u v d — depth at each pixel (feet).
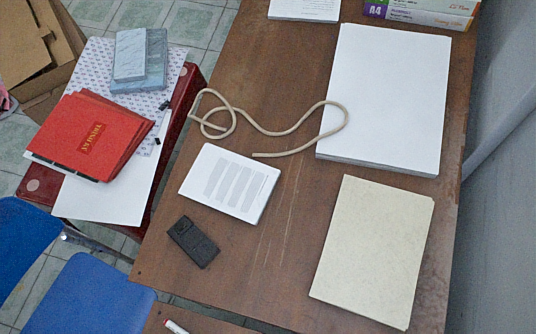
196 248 3.123
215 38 7.145
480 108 3.512
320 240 3.124
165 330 2.941
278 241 3.145
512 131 3.034
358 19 3.981
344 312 2.901
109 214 4.181
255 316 2.934
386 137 3.324
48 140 4.446
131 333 3.897
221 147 3.516
